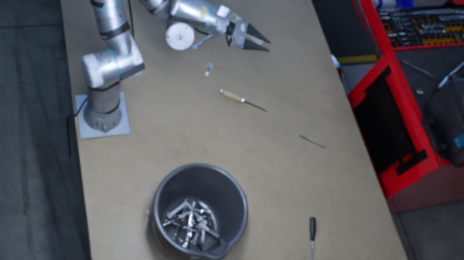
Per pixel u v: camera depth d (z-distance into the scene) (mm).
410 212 3145
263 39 1873
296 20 2626
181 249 1700
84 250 2573
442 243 3101
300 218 2125
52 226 2587
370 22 2538
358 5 2612
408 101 2223
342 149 2334
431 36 2630
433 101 2136
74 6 2329
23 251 2501
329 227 2139
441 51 2389
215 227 2011
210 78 2333
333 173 2264
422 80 2275
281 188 2167
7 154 2698
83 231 2614
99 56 1740
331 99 2449
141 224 1951
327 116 2397
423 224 3129
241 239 2021
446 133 2086
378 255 2136
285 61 2486
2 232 2516
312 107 2400
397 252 2164
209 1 2541
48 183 2681
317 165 2262
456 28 2729
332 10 3760
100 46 2267
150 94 2218
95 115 1997
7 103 2826
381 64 2376
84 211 2661
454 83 2018
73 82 2153
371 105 2434
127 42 1760
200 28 1775
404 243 3037
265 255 2015
